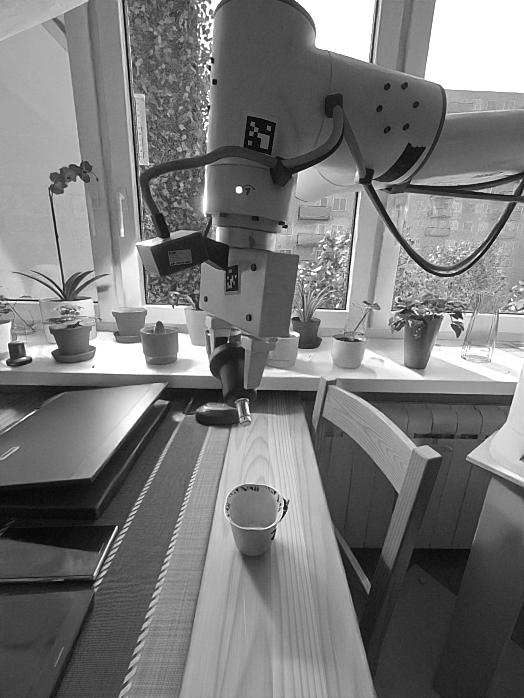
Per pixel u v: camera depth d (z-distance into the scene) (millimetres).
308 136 241
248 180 232
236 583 355
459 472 1024
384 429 533
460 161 377
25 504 423
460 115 369
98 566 361
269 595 344
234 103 220
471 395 1078
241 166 230
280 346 800
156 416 660
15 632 293
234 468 549
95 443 491
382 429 538
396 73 241
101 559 369
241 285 265
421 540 1103
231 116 223
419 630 956
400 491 471
